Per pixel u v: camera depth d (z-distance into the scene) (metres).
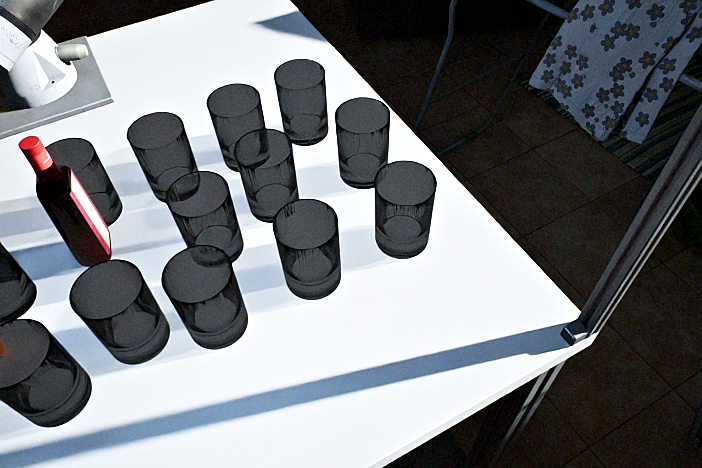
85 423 0.547
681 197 0.422
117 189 0.745
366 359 0.581
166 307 0.628
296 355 0.586
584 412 1.429
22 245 0.690
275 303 0.627
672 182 0.415
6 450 0.533
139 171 0.765
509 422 0.771
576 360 1.519
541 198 1.889
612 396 1.453
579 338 0.573
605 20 0.921
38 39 0.816
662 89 0.900
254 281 0.646
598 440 1.387
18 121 0.824
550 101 2.193
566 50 0.990
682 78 0.871
